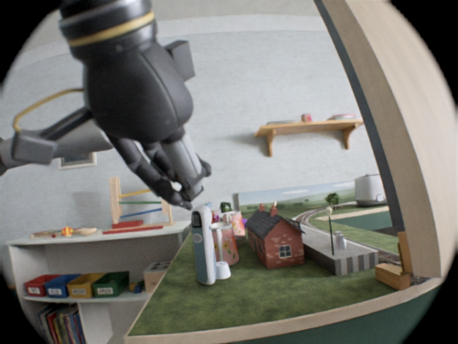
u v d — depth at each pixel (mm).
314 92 1567
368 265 365
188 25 1511
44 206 1409
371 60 277
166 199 202
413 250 239
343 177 1531
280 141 1526
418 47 281
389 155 272
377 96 279
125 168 1459
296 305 287
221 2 1358
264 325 255
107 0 94
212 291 365
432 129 238
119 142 188
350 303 267
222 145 1504
